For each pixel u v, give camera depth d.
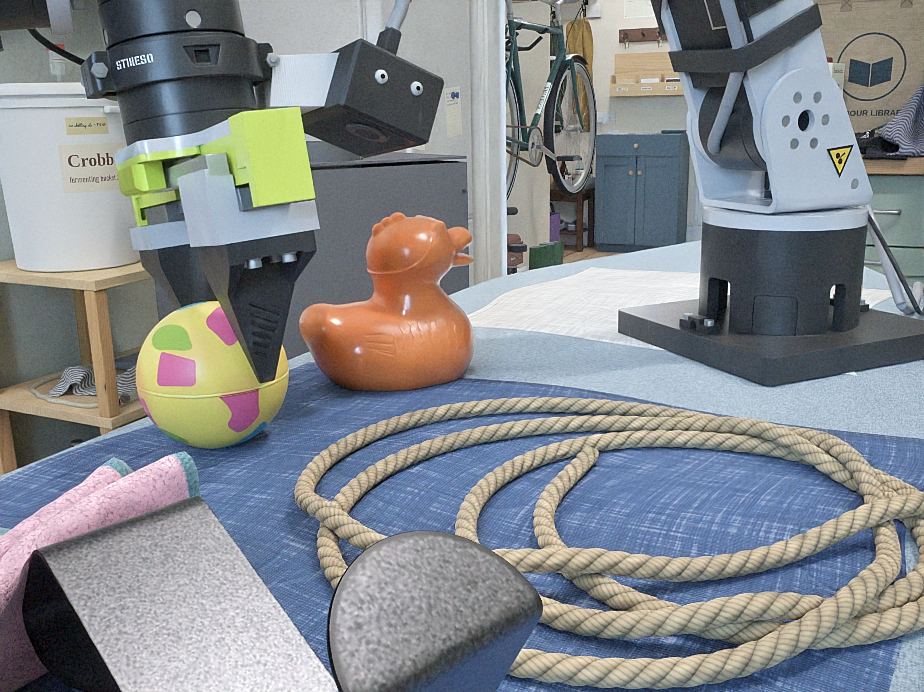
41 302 2.286
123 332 2.534
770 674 0.237
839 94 0.502
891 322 0.547
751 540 0.310
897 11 2.264
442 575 0.152
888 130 1.979
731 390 0.475
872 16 2.287
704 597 0.274
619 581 0.285
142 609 0.209
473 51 2.963
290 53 2.571
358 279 1.685
